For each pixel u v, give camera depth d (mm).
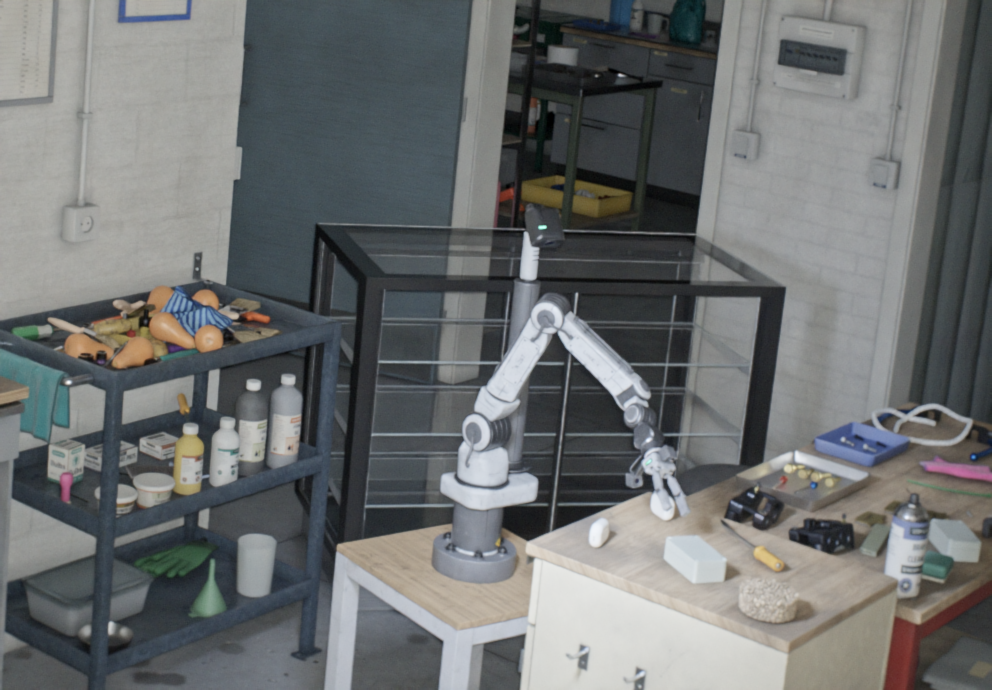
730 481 4192
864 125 6237
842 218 6319
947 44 6088
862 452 4455
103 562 4375
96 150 4795
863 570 3596
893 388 6291
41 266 4731
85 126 4721
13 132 4581
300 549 5711
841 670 3453
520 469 3985
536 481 3949
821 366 6421
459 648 3705
